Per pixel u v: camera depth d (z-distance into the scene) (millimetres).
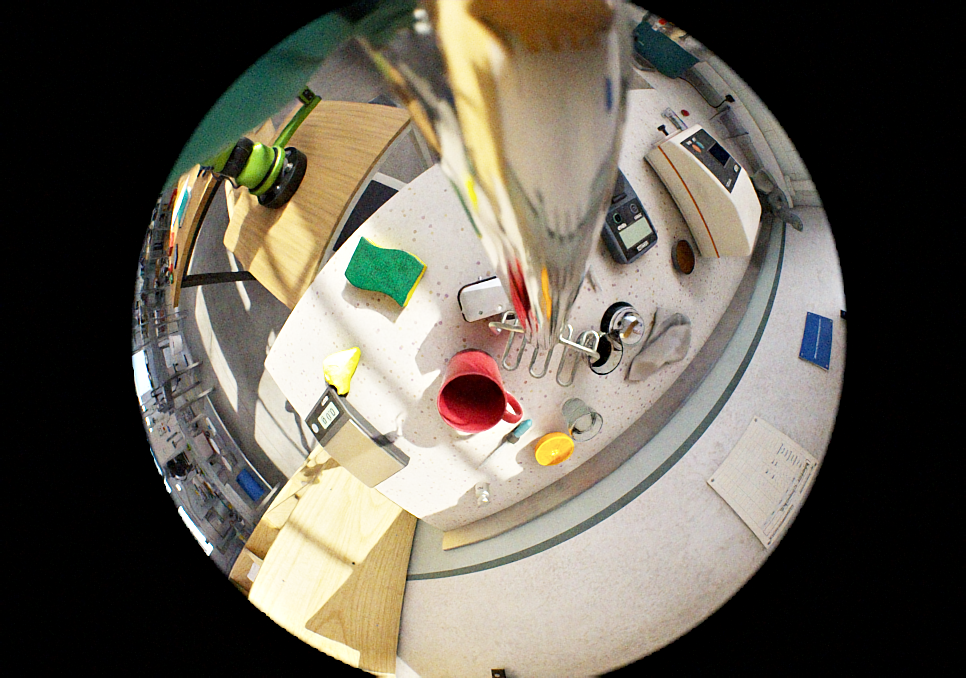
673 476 238
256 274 364
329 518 310
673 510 187
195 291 915
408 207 286
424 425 357
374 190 825
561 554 250
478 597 221
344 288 303
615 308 326
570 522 305
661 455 290
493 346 336
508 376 347
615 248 290
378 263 276
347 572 216
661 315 325
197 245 789
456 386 342
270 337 1157
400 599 232
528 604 173
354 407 344
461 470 383
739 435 175
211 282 481
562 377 354
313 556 188
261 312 1112
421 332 325
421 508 406
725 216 196
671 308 343
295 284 385
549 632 97
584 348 137
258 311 1107
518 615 155
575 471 394
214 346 1096
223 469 1404
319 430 323
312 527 251
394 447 348
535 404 361
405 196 282
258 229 337
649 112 246
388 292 285
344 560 241
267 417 1289
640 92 229
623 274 325
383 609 173
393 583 271
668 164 237
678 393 347
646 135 265
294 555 151
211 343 1084
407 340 326
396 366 333
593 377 358
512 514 388
